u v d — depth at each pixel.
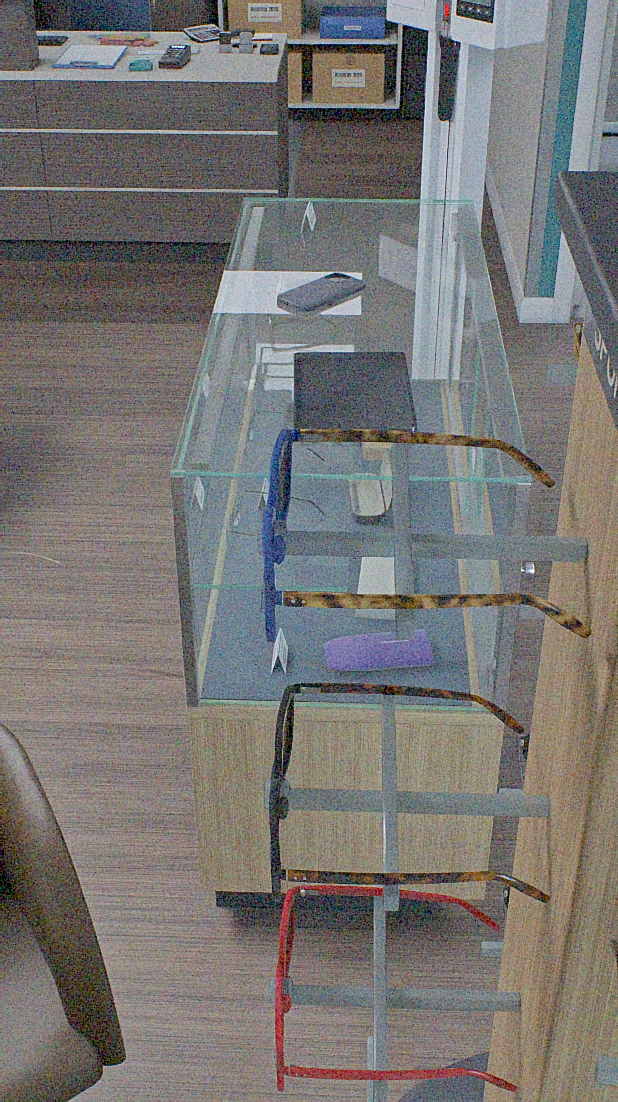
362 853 2.146
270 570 0.536
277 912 2.301
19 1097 1.466
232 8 6.493
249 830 2.127
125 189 4.844
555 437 3.816
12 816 1.569
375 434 0.652
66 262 5.048
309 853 2.152
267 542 0.549
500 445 0.646
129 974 2.188
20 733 2.708
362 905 2.293
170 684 2.844
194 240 4.947
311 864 2.167
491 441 0.646
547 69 4.063
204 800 2.093
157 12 6.291
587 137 4.168
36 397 4.046
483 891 2.186
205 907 2.311
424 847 2.132
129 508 3.477
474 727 1.978
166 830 2.471
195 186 4.828
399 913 2.299
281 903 2.299
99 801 2.538
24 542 3.335
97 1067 1.513
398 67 6.596
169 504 3.495
